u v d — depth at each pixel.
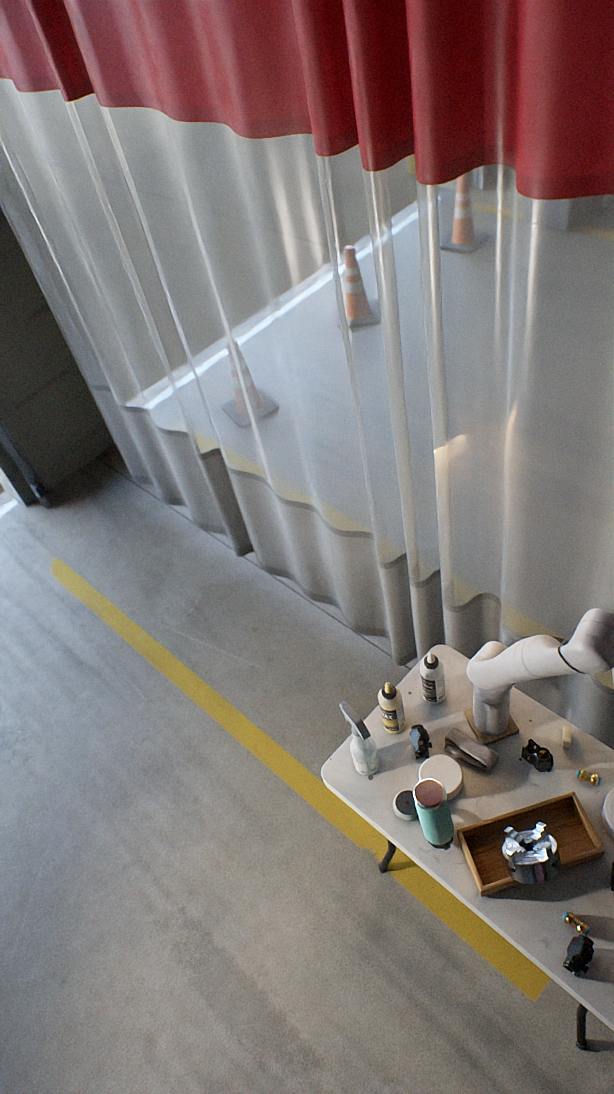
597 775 1.876
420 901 2.476
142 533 3.845
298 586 3.437
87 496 4.112
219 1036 2.325
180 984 2.441
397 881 2.529
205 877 2.651
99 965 2.522
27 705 3.270
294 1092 2.199
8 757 3.115
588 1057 2.131
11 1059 2.385
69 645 3.448
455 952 2.361
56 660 3.405
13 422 3.851
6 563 3.878
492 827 1.850
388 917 2.461
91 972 2.512
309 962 2.416
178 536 3.785
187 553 3.697
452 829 1.800
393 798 1.958
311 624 3.285
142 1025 2.383
